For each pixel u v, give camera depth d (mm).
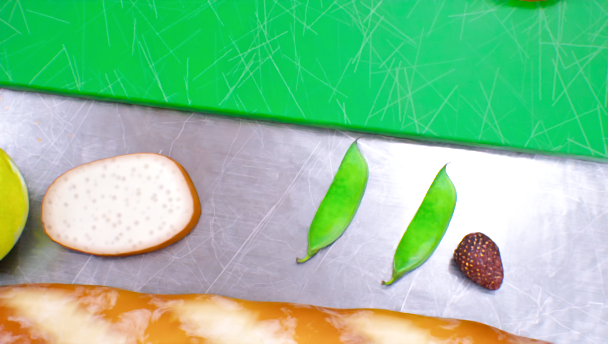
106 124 694
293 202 686
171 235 669
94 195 673
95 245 667
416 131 683
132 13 696
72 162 690
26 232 681
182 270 678
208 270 678
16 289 640
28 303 632
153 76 688
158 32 693
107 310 628
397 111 686
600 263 681
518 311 675
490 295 677
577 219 686
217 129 695
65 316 631
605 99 688
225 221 684
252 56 691
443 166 686
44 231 681
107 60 690
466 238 665
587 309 676
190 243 681
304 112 685
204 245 681
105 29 694
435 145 694
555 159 693
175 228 670
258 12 697
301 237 682
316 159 692
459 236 683
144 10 696
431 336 630
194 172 689
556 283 679
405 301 676
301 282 677
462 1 699
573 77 691
